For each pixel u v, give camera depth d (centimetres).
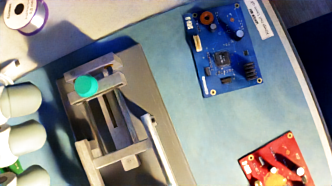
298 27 110.2
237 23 30.6
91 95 23.5
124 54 29.8
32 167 18.5
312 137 29.0
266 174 28.8
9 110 15.6
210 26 29.5
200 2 31.2
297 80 29.7
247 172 29.0
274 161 28.9
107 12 32.0
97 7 32.1
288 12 111.3
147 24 31.3
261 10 30.7
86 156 25.7
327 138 29.2
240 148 29.4
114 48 31.3
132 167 27.3
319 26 109.6
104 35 31.7
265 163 29.0
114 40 31.4
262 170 28.9
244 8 30.8
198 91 30.3
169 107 30.3
